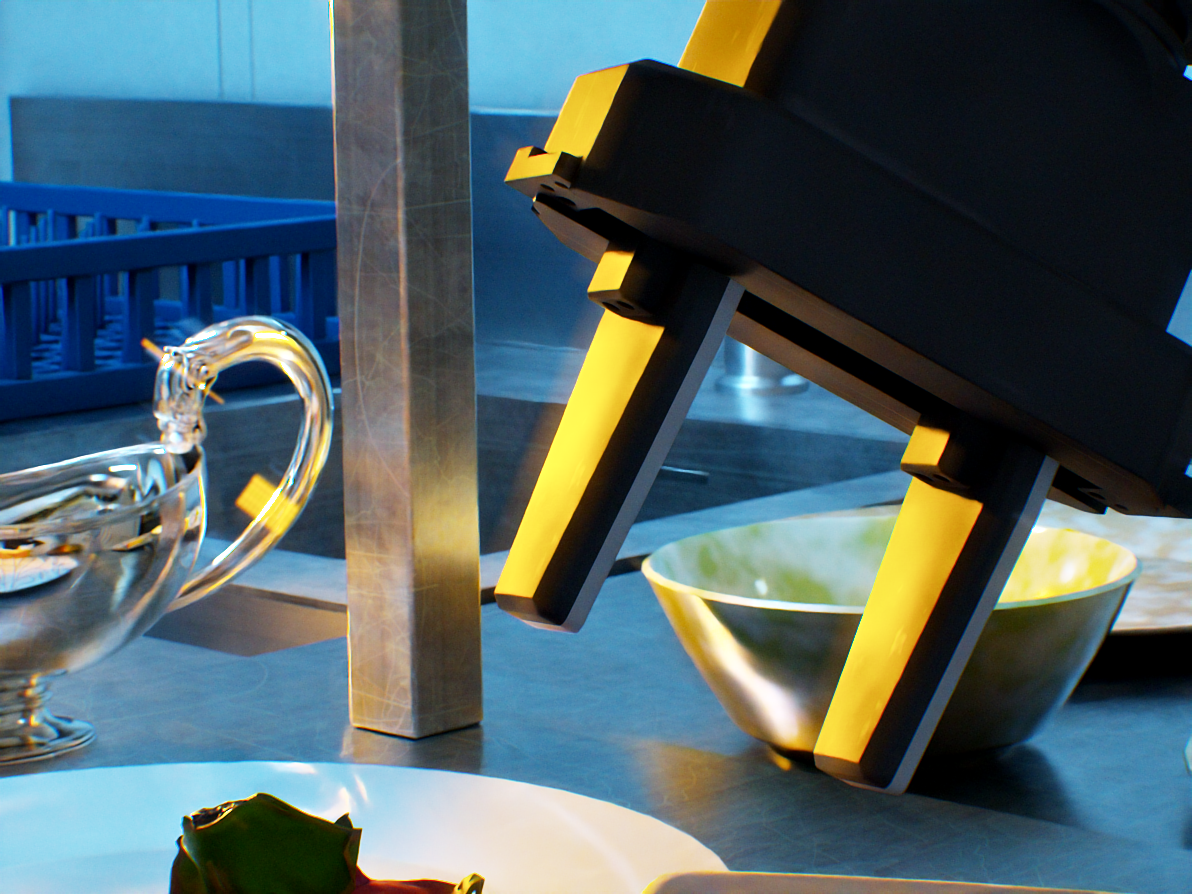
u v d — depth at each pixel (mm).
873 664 553
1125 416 539
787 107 519
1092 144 539
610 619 1276
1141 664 1182
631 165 516
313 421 1044
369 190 987
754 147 513
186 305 1982
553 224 549
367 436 1000
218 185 2316
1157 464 543
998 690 1012
